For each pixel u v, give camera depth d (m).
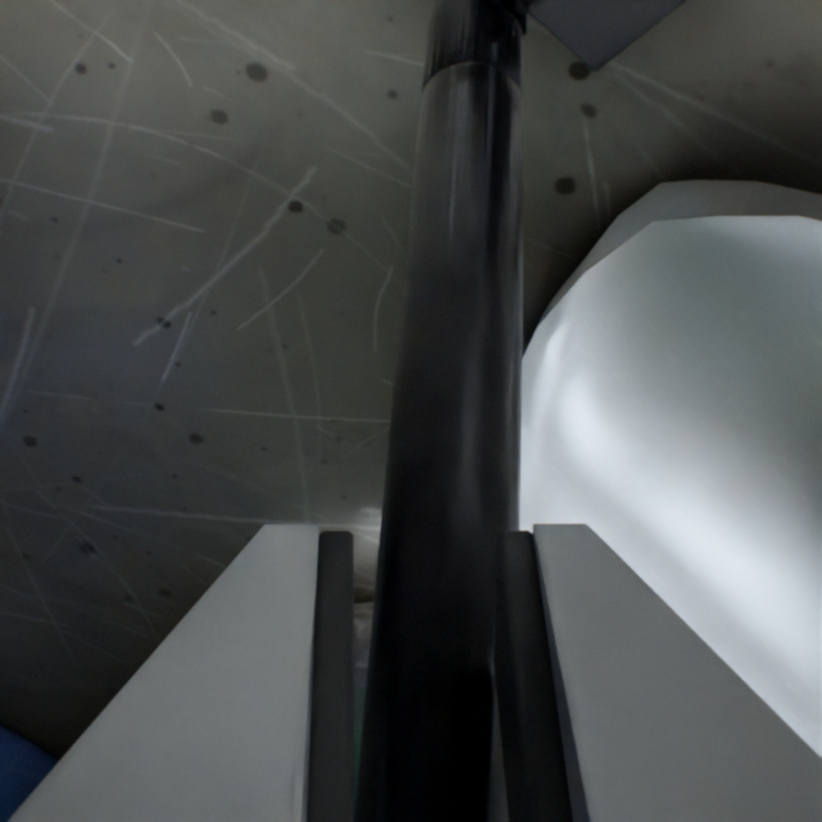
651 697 0.085
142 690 0.085
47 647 0.255
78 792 0.077
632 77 0.183
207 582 0.242
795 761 0.080
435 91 0.158
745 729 0.082
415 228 0.144
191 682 0.086
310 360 0.213
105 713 0.083
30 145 0.196
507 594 0.098
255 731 0.082
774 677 0.231
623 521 0.216
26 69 0.189
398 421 0.126
